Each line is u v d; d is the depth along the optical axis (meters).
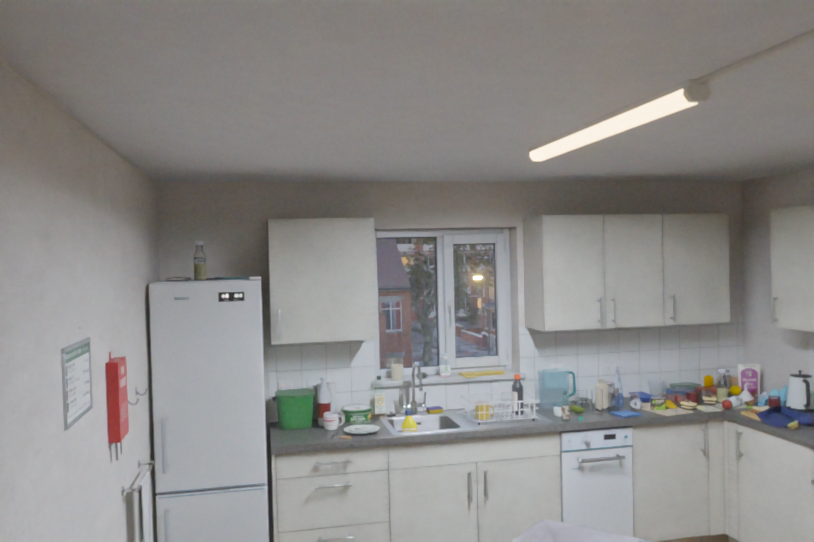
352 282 3.978
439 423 4.261
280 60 1.693
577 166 3.838
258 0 1.304
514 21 1.456
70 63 1.674
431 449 3.844
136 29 1.446
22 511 1.658
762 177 4.639
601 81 1.977
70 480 2.074
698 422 4.179
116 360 2.634
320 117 2.370
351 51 1.635
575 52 1.689
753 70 1.899
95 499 2.371
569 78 1.934
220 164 3.415
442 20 1.439
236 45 1.569
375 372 4.468
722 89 2.111
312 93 2.031
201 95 2.021
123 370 2.681
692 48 1.681
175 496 3.532
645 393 4.626
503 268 4.609
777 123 2.697
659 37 1.589
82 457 2.218
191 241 4.103
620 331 4.670
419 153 3.225
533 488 3.971
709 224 4.438
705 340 4.802
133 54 1.616
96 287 2.479
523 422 4.038
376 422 4.117
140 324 3.361
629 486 4.080
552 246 4.223
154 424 3.508
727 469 4.190
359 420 4.095
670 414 4.116
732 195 4.832
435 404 4.417
